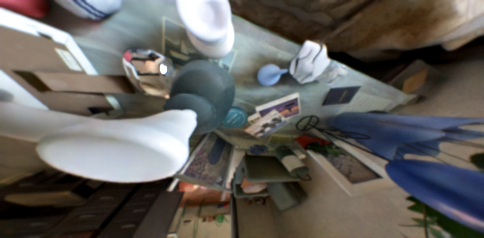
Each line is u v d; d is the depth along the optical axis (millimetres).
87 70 179
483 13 339
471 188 108
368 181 329
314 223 1047
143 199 1236
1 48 103
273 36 202
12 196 890
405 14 371
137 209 1138
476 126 488
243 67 230
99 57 186
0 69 101
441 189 120
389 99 359
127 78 213
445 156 537
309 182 1196
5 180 1134
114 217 1037
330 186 990
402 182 149
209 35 127
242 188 1442
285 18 532
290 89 281
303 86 281
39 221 888
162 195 1023
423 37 407
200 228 2464
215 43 146
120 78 196
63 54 149
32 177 1166
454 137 527
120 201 1139
